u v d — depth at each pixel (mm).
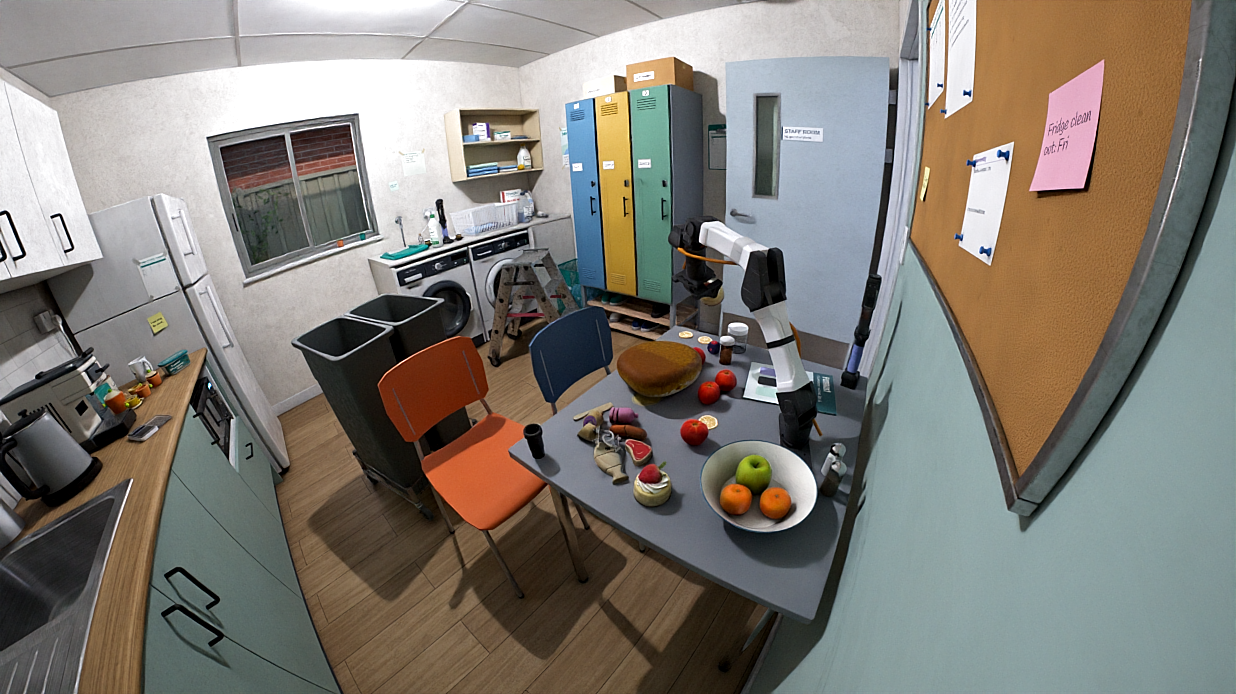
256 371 1828
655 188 2179
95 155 722
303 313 2070
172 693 172
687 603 1055
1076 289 110
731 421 876
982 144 266
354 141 2093
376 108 2091
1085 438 91
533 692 778
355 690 680
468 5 1525
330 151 3635
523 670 841
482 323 2896
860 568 412
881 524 410
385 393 992
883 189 1729
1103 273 89
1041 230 151
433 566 1168
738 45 1850
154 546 307
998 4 175
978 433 219
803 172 1886
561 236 3311
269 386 1923
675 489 697
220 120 1259
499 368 2567
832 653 329
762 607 560
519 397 2238
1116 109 70
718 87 2065
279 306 1908
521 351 2789
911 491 342
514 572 1179
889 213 1670
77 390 386
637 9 1859
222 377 1175
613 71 2446
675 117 1951
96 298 638
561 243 3334
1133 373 71
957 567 171
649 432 861
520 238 2949
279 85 1478
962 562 168
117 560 238
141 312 814
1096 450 84
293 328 2024
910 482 358
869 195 1694
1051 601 77
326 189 3028
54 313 501
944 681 116
